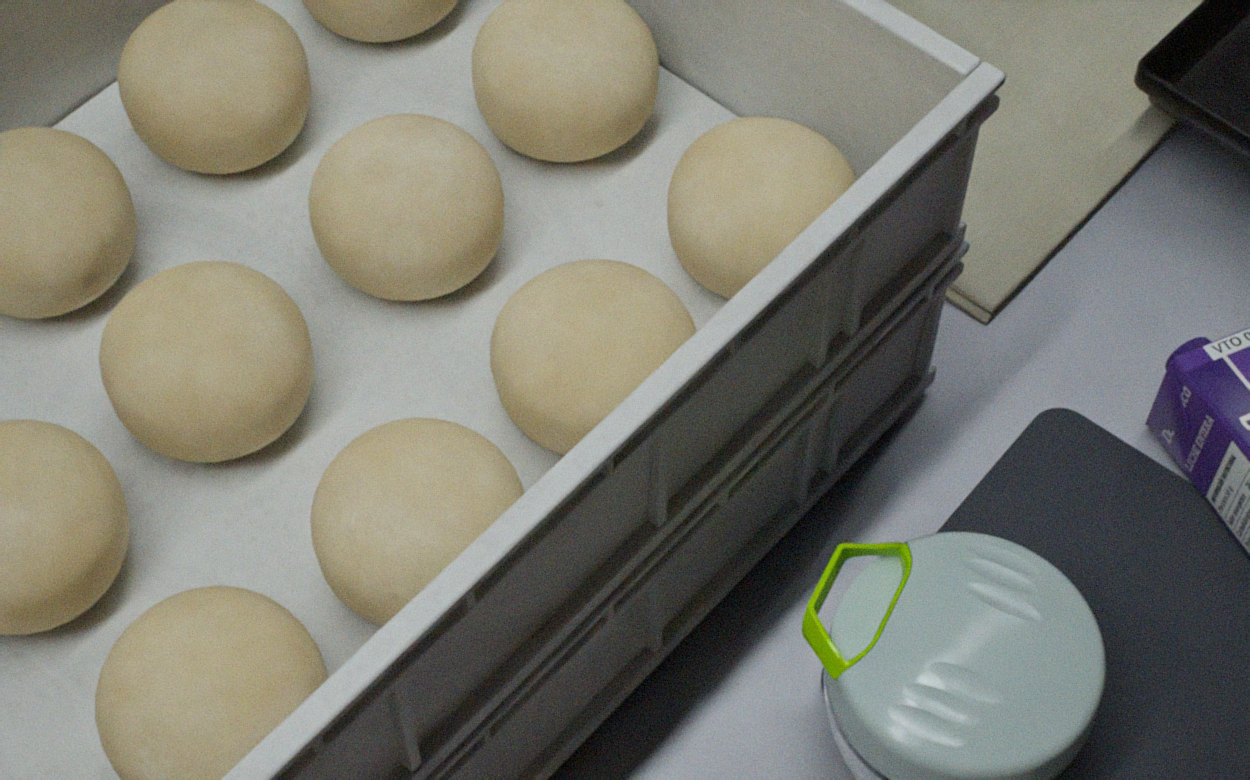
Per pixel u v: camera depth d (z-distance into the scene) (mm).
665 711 982
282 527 888
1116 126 1188
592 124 968
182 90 954
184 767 769
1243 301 1124
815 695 987
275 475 903
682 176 936
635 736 974
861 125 965
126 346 871
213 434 871
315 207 929
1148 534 1035
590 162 1007
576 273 891
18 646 854
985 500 1046
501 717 859
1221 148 1187
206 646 782
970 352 1103
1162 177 1174
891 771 889
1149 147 1181
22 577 815
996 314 1116
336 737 728
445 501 822
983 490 1049
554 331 871
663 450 829
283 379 876
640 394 792
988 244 1135
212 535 885
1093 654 897
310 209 934
